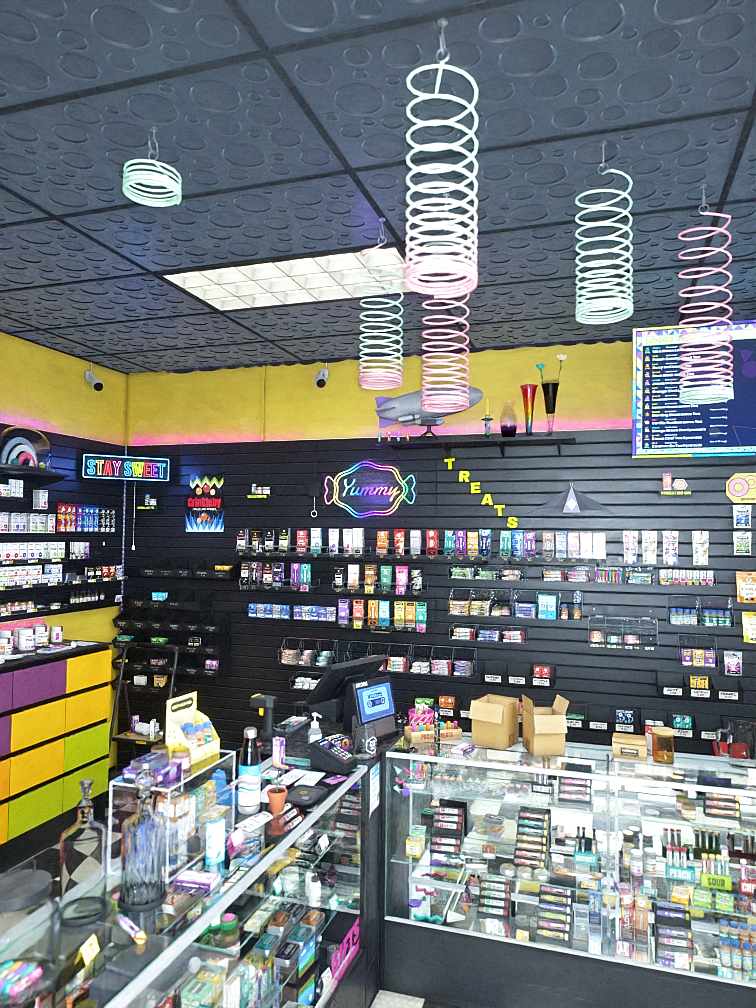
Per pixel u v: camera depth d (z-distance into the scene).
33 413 4.570
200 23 1.703
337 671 3.056
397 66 1.848
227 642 5.021
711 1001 2.494
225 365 5.186
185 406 5.294
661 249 3.008
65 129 2.162
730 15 1.661
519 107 2.019
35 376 4.588
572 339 4.393
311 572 4.900
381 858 2.880
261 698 3.004
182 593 5.200
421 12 1.656
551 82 1.912
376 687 3.117
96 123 2.120
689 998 2.516
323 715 3.338
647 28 1.701
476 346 4.574
